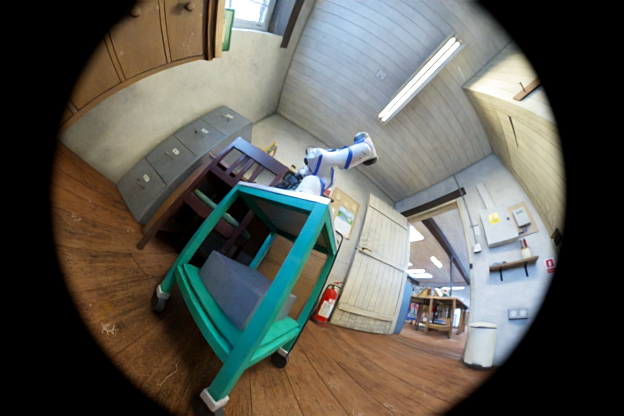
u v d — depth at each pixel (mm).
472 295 485
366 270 1394
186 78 530
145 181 519
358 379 223
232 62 759
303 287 698
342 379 223
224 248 509
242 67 898
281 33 853
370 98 1418
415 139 1490
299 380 192
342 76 1342
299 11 649
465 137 974
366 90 1357
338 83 1445
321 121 2065
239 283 248
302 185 556
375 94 1341
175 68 399
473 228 827
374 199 2024
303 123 2247
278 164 758
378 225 1783
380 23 605
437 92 873
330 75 1393
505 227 421
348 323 1017
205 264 301
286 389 141
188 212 957
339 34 890
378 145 1906
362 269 1391
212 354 164
